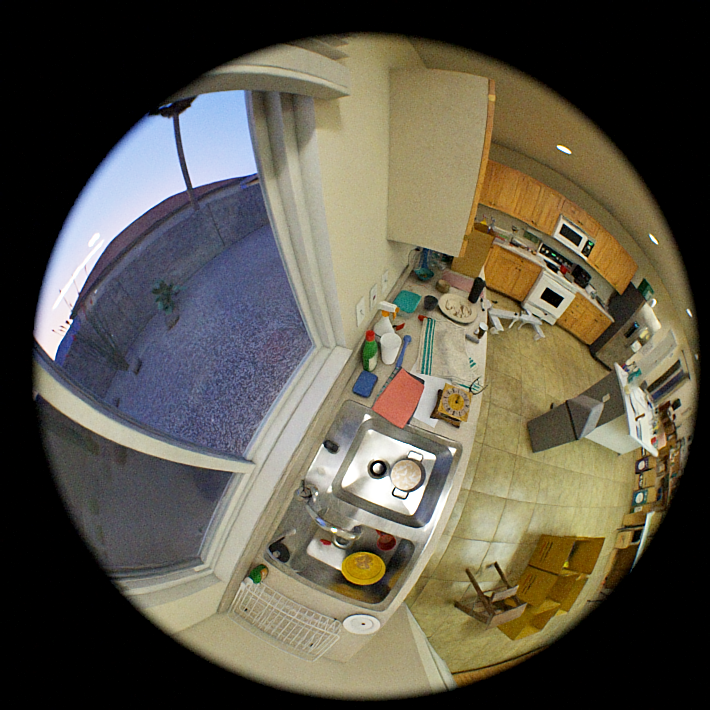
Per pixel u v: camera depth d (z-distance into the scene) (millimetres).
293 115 113
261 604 266
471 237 1057
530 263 1888
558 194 902
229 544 337
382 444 889
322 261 434
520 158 927
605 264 1020
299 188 259
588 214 744
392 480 791
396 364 878
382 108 190
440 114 179
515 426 1544
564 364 1910
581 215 855
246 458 475
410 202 513
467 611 459
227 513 371
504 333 2199
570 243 1286
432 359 905
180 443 244
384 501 741
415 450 863
